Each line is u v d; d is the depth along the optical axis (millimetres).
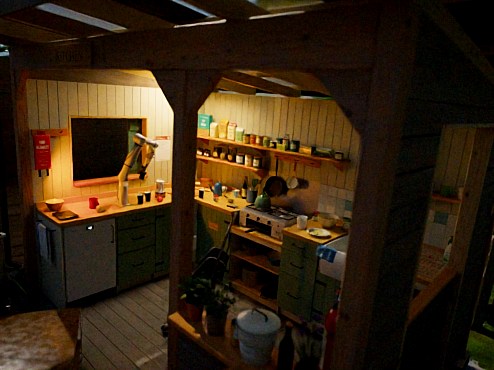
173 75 1773
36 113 3434
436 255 3123
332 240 3345
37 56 2829
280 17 1310
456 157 2960
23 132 3390
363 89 1153
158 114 4387
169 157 4633
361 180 1184
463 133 2905
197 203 4318
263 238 3676
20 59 3079
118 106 4003
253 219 3843
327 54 1207
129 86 4047
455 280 2467
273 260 3741
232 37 1474
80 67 2378
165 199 4191
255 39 1398
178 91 1744
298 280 3461
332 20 1180
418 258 1590
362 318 1253
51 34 2808
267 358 1615
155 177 4545
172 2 1849
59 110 3575
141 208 3836
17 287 3893
